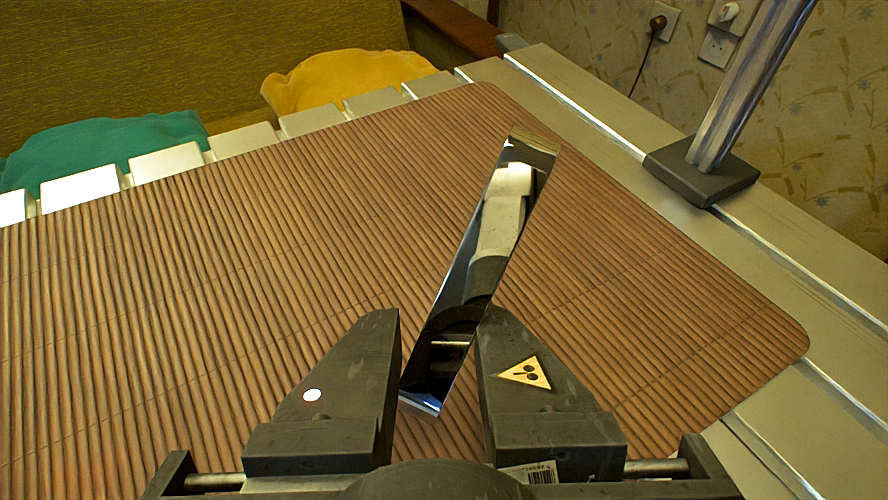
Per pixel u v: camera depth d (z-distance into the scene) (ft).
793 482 0.738
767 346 0.863
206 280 0.952
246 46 3.141
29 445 0.739
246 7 3.049
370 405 0.478
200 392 0.797
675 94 4.509
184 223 1.057
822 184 3.768
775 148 3.952
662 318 0.901
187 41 2.959
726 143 1.105
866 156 3.450
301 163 1.200
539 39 5.713
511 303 0.921
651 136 1.305
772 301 0.942
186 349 0.850
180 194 1.120
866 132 3.391
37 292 0.930
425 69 2.916
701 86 4.263
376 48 3.564
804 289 0.963
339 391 0.500
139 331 0.874
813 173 3.789
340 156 1.220
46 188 1.145
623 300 0.928
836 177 3.665
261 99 3.288
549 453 0.397
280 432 0.419
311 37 3.290
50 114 2.746
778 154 3.951
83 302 0.915
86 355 0.841
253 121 3.201
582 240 1.032
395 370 0.587
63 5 2.608
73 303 0.914
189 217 1.069
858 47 3.233
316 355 0.844
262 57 3.210
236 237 1.030
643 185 1.170
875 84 3.239
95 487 0.700
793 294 0.954
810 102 3.603
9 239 1.021
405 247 1.015
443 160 1.212
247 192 1.126
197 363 0.832
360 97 1.425
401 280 0.956
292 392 0.502
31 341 0.859
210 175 1.166
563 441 0.399
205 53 3.029
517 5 5.789
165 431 0.754
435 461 0.346
